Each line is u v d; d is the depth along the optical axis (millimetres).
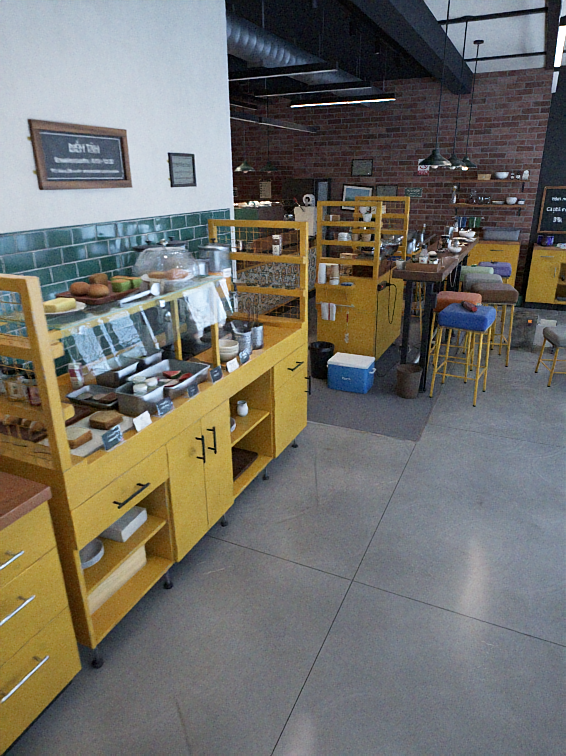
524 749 1693
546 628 2142
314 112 7899
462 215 7514
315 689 1898
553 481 3164
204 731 1758
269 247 6361
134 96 2621
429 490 3087
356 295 4607
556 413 4060
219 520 2838
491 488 3101
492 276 5445
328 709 1826
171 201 3007
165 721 1792
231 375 2495
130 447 1888
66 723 1789
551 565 2486
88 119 2381
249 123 8383
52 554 1659
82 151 2367
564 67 6460
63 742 1729
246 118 4889
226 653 2045
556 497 3008
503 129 6948
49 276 2312
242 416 2971
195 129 3113
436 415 4049
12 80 2021
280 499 3017
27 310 1431
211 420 2385
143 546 2244
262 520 2834
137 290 1916
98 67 2390
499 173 6935
